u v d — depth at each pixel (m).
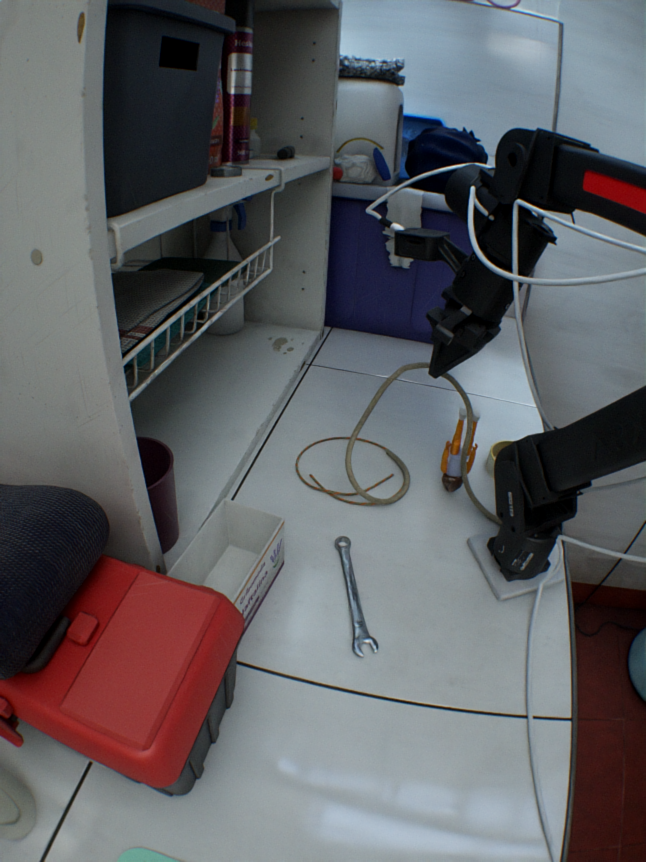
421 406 0.730
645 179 0.232
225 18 0.290
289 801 0.293
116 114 0.243
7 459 0.376
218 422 0.643
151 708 0.231
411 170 0.764
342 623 0.433
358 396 0.743
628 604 1.462
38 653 0.242
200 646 0.273
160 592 0.296
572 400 1.124
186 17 0.244
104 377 0.291
